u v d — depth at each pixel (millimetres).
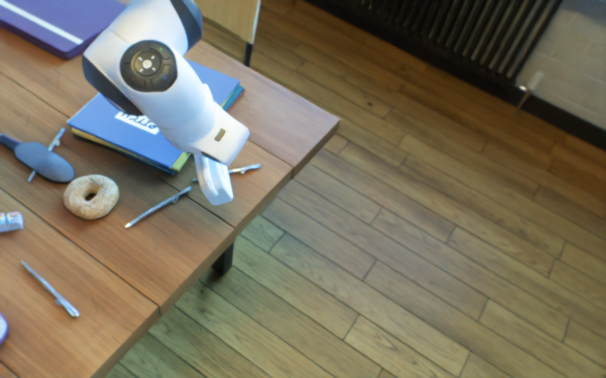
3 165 895
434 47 2428
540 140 2363
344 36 2648
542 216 2056
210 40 2443
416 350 1598
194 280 849
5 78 1031
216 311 1574
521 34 2280
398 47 2651
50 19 1132
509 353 1643
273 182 971
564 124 2410
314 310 1629
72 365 702
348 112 2271
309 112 1115
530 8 2059
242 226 923
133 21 660
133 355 1449
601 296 1848
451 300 1736
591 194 2185
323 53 2524
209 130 721
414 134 2248
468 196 2061
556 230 2019
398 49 2653
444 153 2201
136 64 599
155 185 921
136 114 684
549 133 2407
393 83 2460
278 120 1083
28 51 1093
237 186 951
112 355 722
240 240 1752
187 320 1540
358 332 1606
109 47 642
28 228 825
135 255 825
